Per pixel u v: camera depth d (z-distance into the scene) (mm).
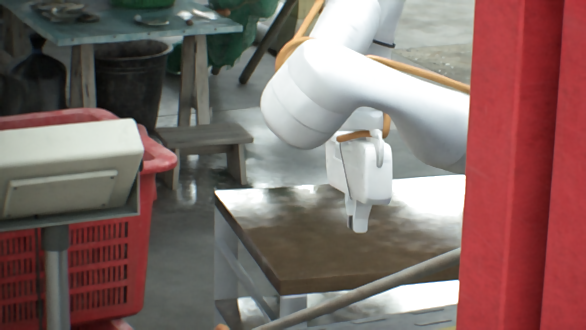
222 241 3734
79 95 5454
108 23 5327
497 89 1029
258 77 6665
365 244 3400
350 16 1816
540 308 1068
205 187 5170
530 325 1067
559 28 1013
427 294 3886
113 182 2449
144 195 2857
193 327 4028
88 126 2422
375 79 1679
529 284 1057
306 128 1657
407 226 3527
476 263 1075
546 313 1001
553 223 984
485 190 1055
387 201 1898
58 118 3126
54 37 5096
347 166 1972
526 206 1038
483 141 1051
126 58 5577
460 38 7589
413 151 1777
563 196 971
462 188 3815
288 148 5650
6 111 5349
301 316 1877
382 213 3608
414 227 3522
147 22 5315
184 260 4501
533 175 1034
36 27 5284
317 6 1859
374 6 1871
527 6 996
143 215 2870
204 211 4932
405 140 1766
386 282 1665
